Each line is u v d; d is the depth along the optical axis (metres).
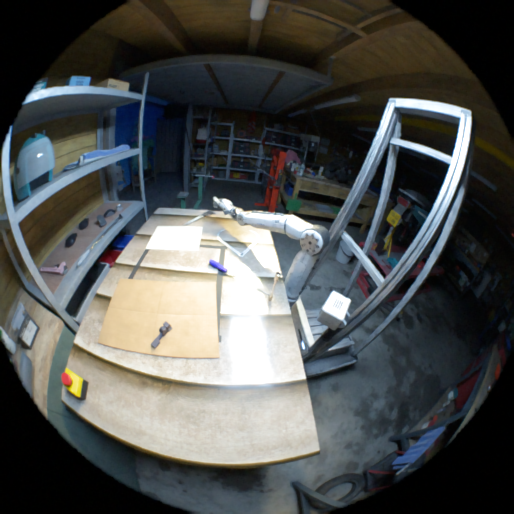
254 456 0.181
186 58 0.617
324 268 2.123
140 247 0.727
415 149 0.410
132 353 0.345
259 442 0.220
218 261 0.753
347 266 2.231
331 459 0.388
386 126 0.497
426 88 0.371
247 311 0.569
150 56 0.725
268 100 2.057
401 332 1.334
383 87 0.779
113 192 1.082
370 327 1.413
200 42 0.707
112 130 0.812
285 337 0.503
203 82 1.314
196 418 0.253
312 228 0.622
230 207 0.915
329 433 0.597
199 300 0.565
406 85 0.534
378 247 1.645
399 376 0.901
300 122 4.246
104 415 0.139
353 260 2.379
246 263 0.773
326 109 2.742
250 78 1.170
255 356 0.438
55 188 0.271
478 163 0.614
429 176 3.715
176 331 0.449
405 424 0.433
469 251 1.748
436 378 0.704
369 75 0.823
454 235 2.360
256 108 2.721
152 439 0.154
